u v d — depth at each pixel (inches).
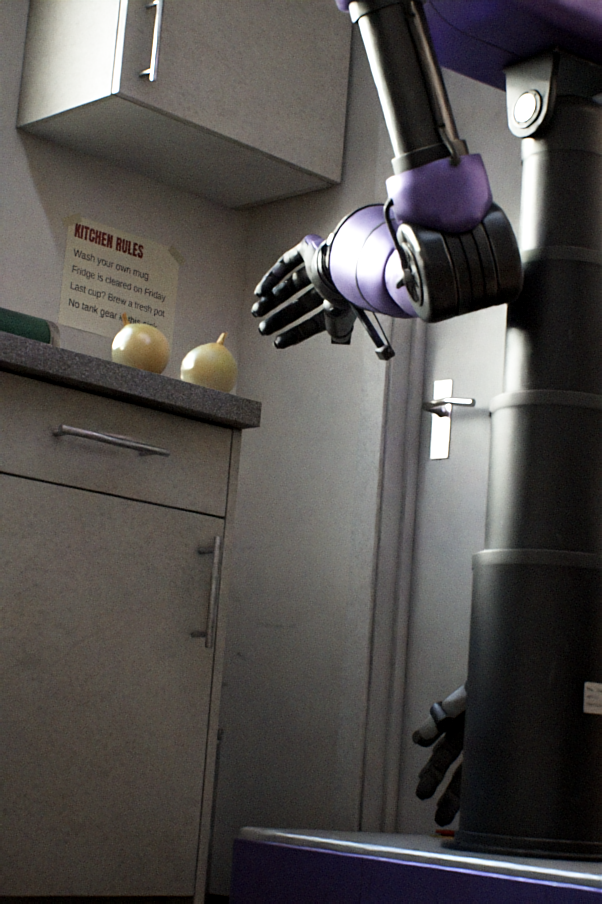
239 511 134.70
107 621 97.67
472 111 128.96
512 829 70.82
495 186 125.90
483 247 72.28
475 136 128.26
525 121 77.95
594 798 71.46
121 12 117.28
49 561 95.13
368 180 131.17
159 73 118.63
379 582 122.88
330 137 130.49
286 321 104.41
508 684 72.16
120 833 97.10
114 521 98.61
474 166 72.81
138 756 98.47
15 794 92.29
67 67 120.69
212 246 137.09
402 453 125.77
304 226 135.42
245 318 138.46
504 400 75.65
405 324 127.17
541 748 71.16
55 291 125.58
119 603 98.39
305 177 130.09
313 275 94.98
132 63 116.95
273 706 128.02
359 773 120.17
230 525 105.01
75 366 95.53
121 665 98.13
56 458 96.04
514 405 75.17
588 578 72.73
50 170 126.16
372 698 121.39
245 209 140.04
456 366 125.38
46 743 94.00
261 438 134.44
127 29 116.88
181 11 120.58
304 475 130.21
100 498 98.03
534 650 72.00
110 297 129.15
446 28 76.57
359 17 73.30
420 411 126.86
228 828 129.04
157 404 100.73
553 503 73.50
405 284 75.31
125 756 97.80
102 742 96.72
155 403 100.48
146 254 132.03
